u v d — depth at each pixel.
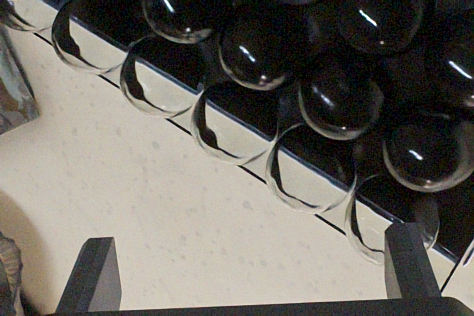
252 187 0.633
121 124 0.671
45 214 0.740
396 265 0.260
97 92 0.672
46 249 0.753
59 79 0.685
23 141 0.725
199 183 0.654
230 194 0.644
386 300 0.219
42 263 0.760
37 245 0.756
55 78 0.687
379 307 0.217
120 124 0.671
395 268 0.259
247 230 0.647
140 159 0.673
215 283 0.677
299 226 0.625
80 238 0.729
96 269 0.266
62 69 0.681
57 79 0.686
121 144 0.677
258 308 0.220
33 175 0.732
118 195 0.695
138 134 0.666
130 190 0.688
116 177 0.690
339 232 0.611
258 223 0.641
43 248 0.754
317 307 0.219
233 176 0.638
